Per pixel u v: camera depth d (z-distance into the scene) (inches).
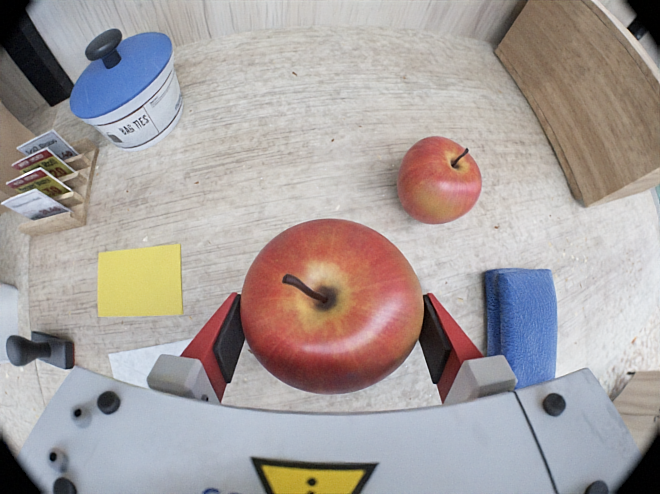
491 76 11.97
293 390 7.28
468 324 8.32
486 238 9.21
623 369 44.93
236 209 8.49
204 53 10.23
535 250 9.37
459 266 8.80
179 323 7.39
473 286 8.68
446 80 11.22
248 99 9.66
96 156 8.30
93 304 7.08
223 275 7.92
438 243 8.93
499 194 9.80
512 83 12.16
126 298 7.27
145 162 8.57
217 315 3.53
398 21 11.76
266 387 7.22
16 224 7.15
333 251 3.40
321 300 3.32
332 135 9.56
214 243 8.14
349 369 3.01
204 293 7.72
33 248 7.10
